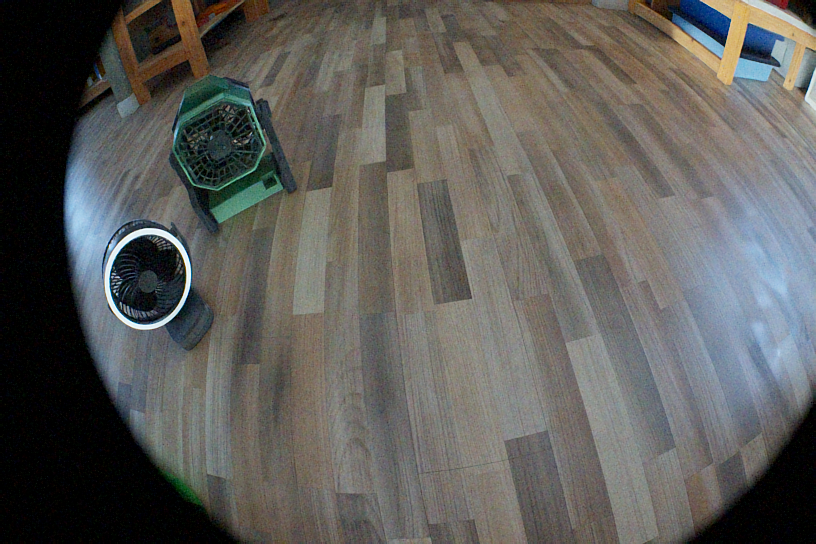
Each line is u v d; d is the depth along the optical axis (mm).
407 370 487
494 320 538
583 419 424
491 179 739
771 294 510
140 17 1127
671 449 368
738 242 602
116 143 1041
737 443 340
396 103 949
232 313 540
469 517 337
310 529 306
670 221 650
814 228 604
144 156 916
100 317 487
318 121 917
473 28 1326
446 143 822
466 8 1528
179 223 688
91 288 537
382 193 723
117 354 437
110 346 445
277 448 389
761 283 530
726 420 374
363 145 831
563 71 1060
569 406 439
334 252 630
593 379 463
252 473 353
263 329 523
